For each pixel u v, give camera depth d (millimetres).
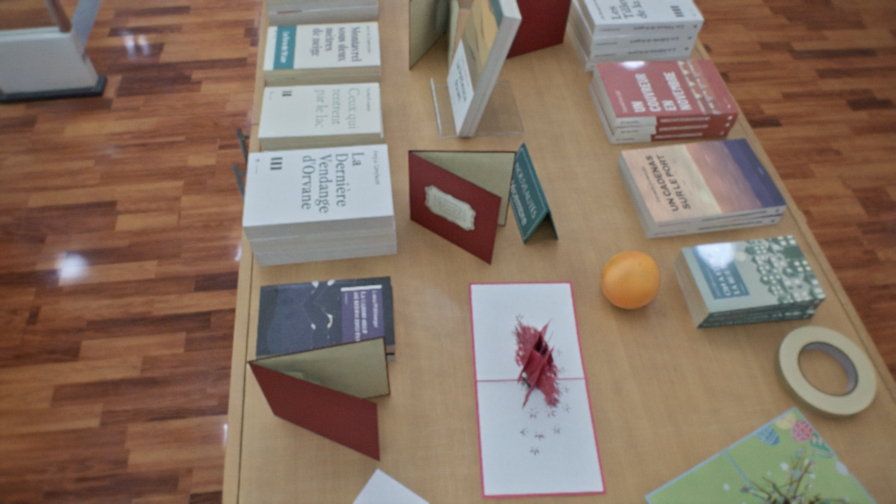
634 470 776
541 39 1247
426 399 824
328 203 895
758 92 2458
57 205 2021
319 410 725
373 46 1195
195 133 2231
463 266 950
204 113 2293
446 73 1216
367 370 762
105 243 1937
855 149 2286
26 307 1795
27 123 2242
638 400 831
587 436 800
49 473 1521
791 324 906
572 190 1047
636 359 867
